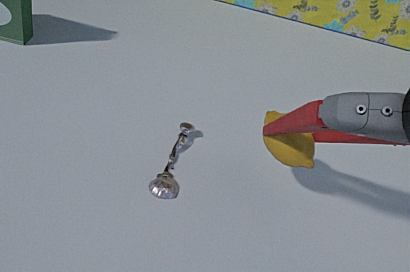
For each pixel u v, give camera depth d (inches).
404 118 9.39
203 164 18.92
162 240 15.06
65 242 14.04
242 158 19.96
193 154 19.30
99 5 29.93
